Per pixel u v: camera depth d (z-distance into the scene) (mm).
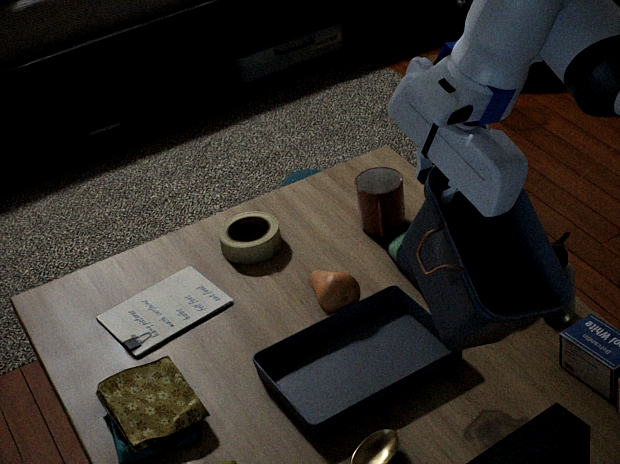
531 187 3183
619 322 2677
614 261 2865
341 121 3621
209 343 1683
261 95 3838
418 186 1951
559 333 1510
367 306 1673
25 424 2667
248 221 1886
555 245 1545
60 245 3257
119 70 3502
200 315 1732
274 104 3774
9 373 2827
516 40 1129
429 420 1494
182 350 1679
